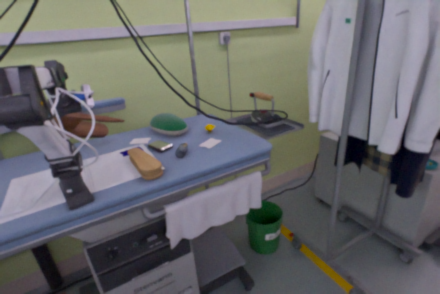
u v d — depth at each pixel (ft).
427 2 2.571
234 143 3.549
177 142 3.746
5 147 4.005
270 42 5.833
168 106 5.115
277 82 6.314
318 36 3.816
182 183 2.811
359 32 3.029
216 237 5.273
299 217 6.244
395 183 4.216
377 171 4.596
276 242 5.213
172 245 3.031
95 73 4.292
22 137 4.073
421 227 4.719
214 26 4.937
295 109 6.931
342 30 3.487
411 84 2.844
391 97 3.204
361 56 3.524
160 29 4.470
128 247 3.151
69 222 2.333
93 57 4.203
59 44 3.925
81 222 2.387
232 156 3.173
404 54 2.841
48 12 3.740
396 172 4.152
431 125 2.908
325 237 5.585
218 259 4.749
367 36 3.386
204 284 4.294
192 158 3.207
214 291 4.602
